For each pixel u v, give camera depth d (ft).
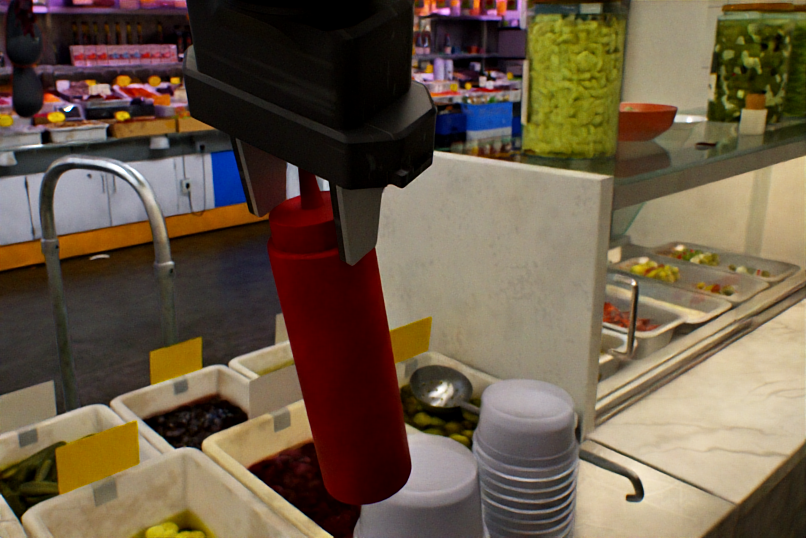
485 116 21.382
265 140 0.998
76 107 16.955
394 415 1.340
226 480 2.767
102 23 19.791
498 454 2.195
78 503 2.696
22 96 14.450
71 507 2.680
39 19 18.638
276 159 1.193
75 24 18.746
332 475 1.368
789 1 5.675
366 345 1.245
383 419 1.316
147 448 3.359
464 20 29.046
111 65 19.154
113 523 2.795
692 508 2.787
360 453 1.322
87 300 13.826
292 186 19.507
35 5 18.509
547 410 2.269
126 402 3.850
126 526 2.831
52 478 3.303
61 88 18.252
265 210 1.225
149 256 16.631
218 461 2.912
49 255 5.678
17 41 13.843
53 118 16.409
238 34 0.927
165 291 5.075
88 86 18.020
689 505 2.805
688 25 6.295
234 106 1.000
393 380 1.327
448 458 2.062
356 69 0.870
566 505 2.219
